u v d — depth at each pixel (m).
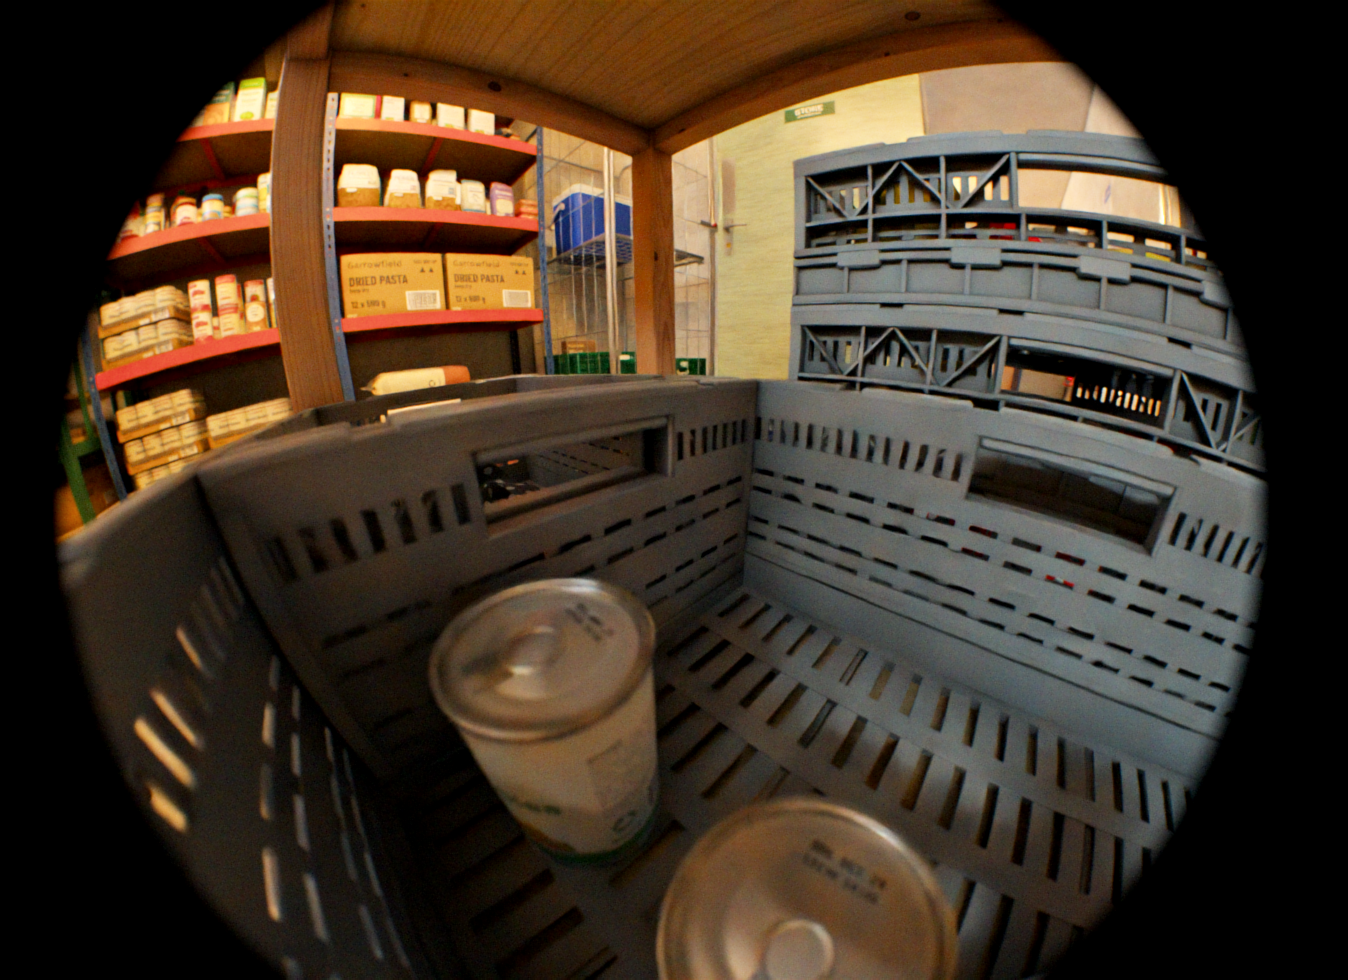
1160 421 0.105
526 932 0.085
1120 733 0.106
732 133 1.330
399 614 0.144
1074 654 0.162
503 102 0.362
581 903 0.097
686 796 0.140
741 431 0.241
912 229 0.177
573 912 0.100
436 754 0.135
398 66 0.244
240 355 0.990
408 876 0.086
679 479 0.202
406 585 0.113
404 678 0.119
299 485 0.082
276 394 1.166
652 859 0.122
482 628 0.107
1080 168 0.090
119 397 0.632
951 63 0.217
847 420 0.197
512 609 0.117
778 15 0.236
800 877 0.069
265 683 0.069
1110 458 0.103
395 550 0.108
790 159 1.250
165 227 0.483
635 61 0.337
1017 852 0.092
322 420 0.340
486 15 0.214
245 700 0.056
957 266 0.162
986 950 0.061
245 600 0.075
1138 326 0.099
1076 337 0.127
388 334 1.429
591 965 0.077
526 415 0.130
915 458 0.175
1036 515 0.140
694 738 0.168
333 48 0.177
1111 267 0.099
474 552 0.129
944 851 0.099
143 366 0.538
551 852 0.107
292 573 0.101
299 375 0.320
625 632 0.107
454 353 1.708
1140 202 0.645
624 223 1.672
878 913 0.056
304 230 0.267
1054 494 0.160
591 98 0.419
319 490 0.087
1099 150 0.075
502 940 0.081
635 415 0.167
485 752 0.077
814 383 0.206
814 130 1.134
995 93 1.167
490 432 0.122
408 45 0.224
